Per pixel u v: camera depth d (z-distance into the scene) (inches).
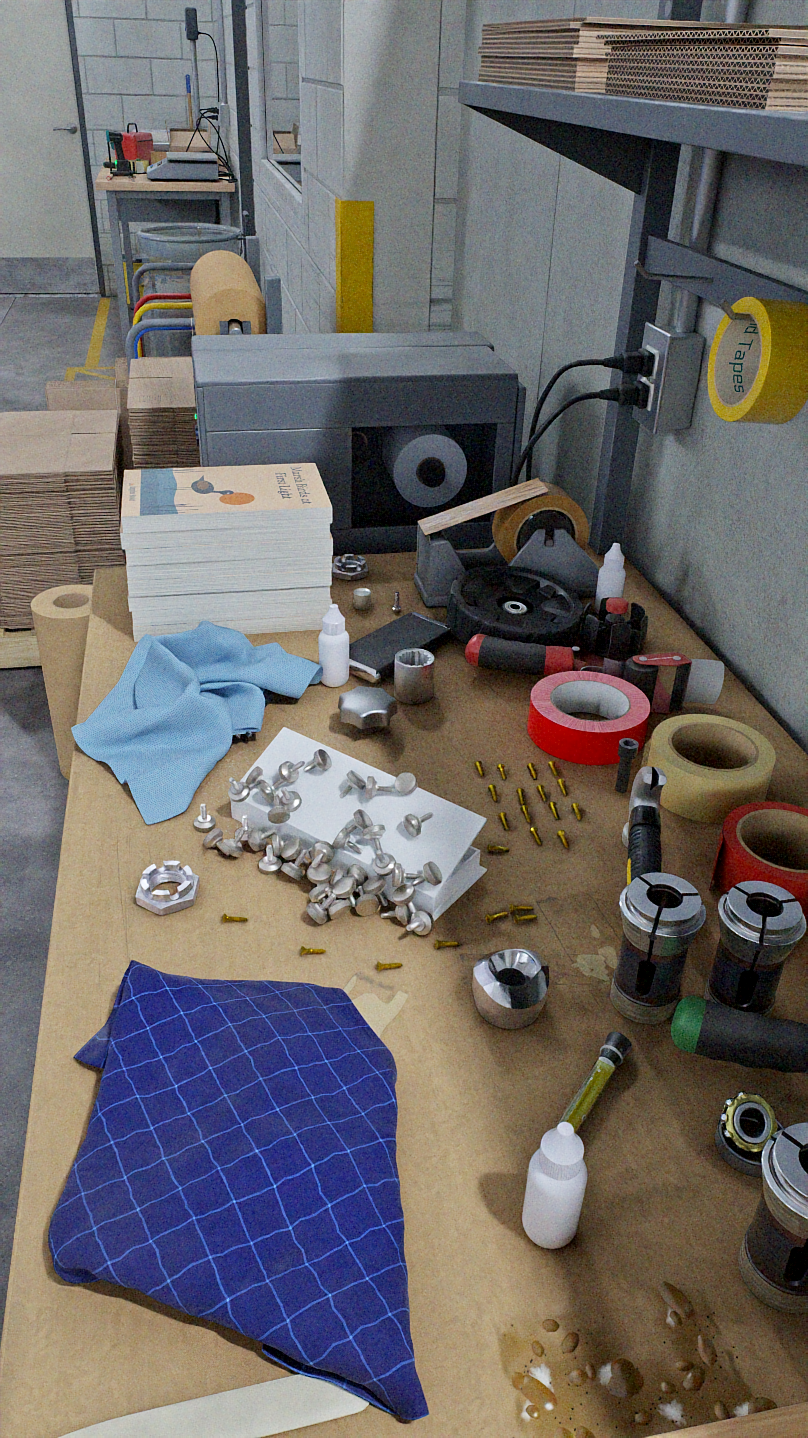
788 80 23.85
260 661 43.90
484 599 48.70
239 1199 23.35
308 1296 21.70
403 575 54.66
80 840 35.66
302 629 49.09
